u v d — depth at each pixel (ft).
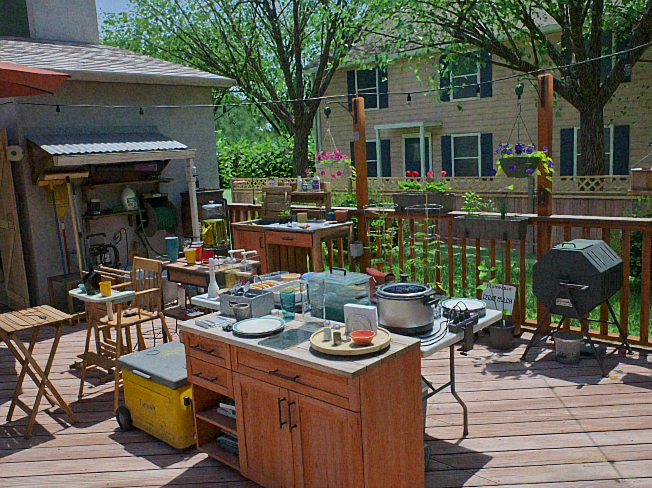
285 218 21.191
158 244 24.554
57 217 20.521
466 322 9.740
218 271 13.964
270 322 9.864
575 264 13.786
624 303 15.120
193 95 25.289
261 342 8.941
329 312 10.477
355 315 8.696
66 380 15.192
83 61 23.514
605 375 13.554
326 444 8.350
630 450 10.398
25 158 20.531
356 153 20.269
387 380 8.237
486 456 10.459
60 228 21.573
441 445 10.923
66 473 10.666
